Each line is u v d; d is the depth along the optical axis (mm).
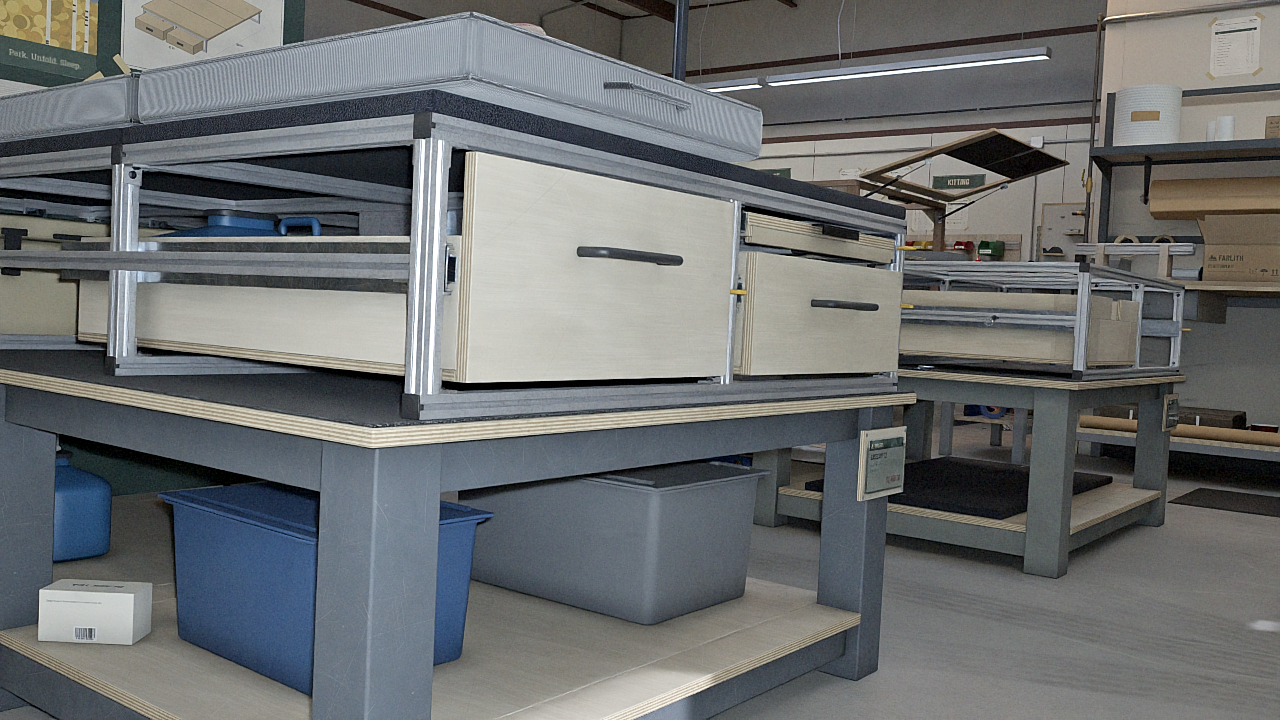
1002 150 6850
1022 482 3614
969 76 10119
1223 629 2468
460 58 1075
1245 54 5470
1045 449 2904
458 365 1135
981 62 8579
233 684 1456
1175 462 5663
